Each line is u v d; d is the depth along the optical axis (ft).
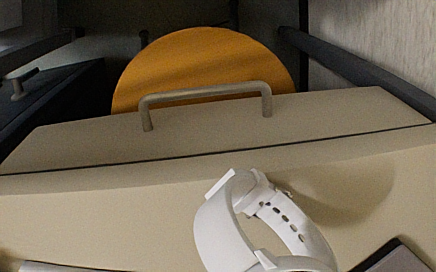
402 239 0.626
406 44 1.176
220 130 0.842
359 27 1.603
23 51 1.497
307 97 1.013
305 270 0.262
